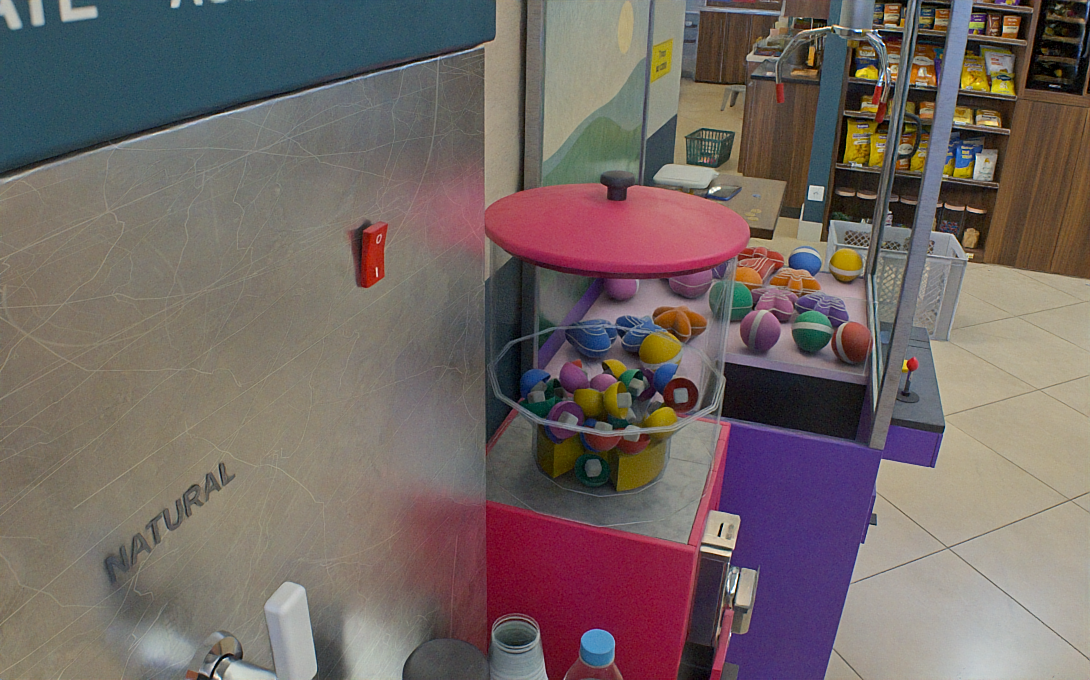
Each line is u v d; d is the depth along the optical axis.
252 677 0.444
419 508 0.717
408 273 0.627
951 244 3.904
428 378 0.693
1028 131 4.415
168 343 0.392
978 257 4.776
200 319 0.412
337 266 0.529
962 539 2.466
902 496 2.672
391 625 0.697
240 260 0.435
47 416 0.327
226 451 0.448
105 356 0.354
